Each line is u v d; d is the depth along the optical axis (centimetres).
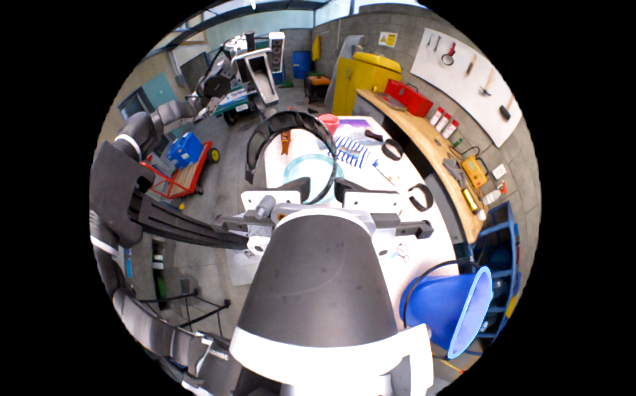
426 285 24.2
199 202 124.1
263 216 6.9
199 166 115.1
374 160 53.7
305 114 12.6
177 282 78.4
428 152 48.8
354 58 88.0
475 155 36.7
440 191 48.9
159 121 9.7
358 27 54.2
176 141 92.3
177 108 12.6
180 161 103.7
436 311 14.2
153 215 11.6
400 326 25.2
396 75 69.9
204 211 119.5
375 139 60.7
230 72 11.8
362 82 89.9
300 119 14.3
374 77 75.1
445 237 38.7
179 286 76.9
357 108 97.9
